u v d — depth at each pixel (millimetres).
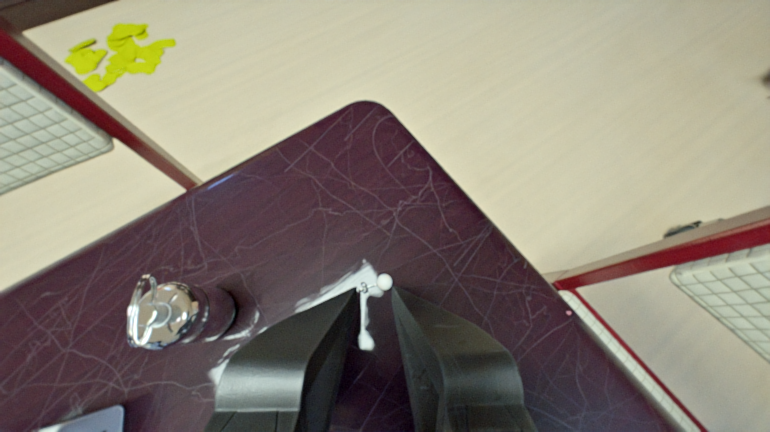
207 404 129
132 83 951
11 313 143
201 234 159
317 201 168
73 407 128
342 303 108
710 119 927
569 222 784
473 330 81
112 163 834
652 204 808
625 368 141
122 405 129
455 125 905
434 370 70
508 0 1144
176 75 967
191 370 134
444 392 62
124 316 143
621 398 132
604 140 890
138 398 130
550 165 853
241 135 878
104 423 119
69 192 797
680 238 297
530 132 898
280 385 61
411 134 192
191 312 111
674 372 649
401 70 992
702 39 1070
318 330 81
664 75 999
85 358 136
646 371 417
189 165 835
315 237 160
